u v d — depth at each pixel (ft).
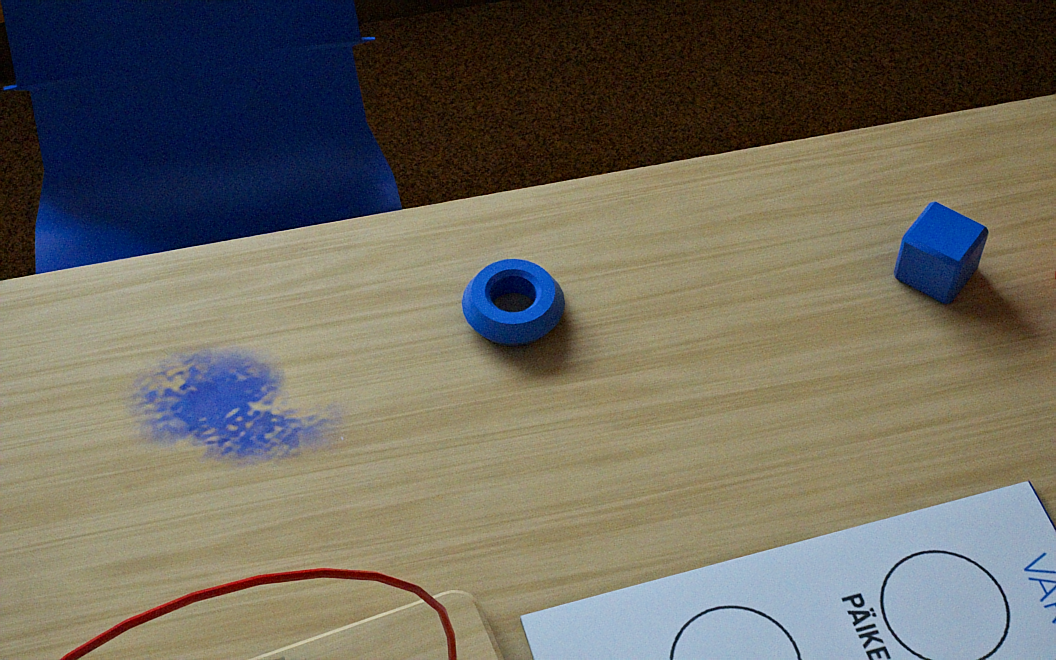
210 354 3.410
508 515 3.193
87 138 4.443
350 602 3.080
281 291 3.508
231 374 3.379
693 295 3.513
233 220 4.541
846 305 3.501
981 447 3.295
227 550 3.141
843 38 6.465
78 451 3.268
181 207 4.553
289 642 3.031
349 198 4.574
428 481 3.236
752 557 3.125
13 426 3.301
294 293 3.505
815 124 6.192
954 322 3.478
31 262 5.767
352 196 4.577
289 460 3.261
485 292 3.421
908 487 3.239
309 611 3.068
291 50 4.410
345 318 3.468
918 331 3.463
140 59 4.346
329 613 3.066
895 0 6.596
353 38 4.409
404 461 3.262
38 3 4.175
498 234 3.607
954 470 3.263
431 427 3.310
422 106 6.227
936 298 3.498
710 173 3.718
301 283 3.521
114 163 4.506
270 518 3.183
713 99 6.264
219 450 3.273
